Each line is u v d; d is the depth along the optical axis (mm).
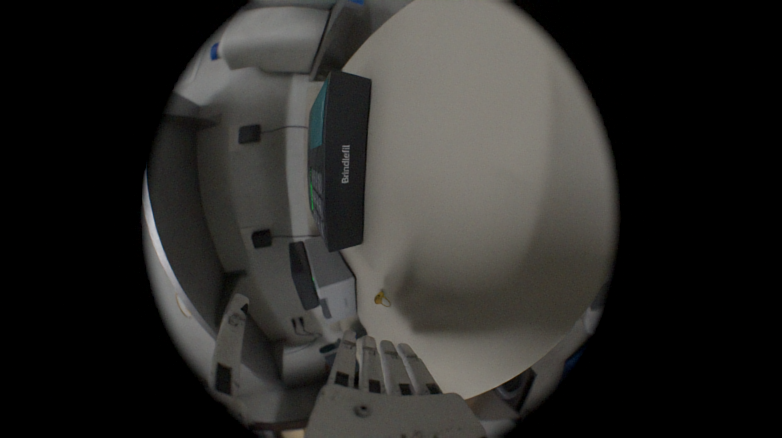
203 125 147
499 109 52
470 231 84
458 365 88
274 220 374
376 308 222
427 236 116
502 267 65
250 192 307
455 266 96
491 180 68
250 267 354
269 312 431
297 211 410
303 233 442
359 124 158
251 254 350
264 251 376
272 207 360
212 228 248
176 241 91
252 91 210
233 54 74
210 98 130
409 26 75
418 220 123
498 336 62
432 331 119
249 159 279
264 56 132
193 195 165
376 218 181
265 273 393
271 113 271
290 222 406
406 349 110
